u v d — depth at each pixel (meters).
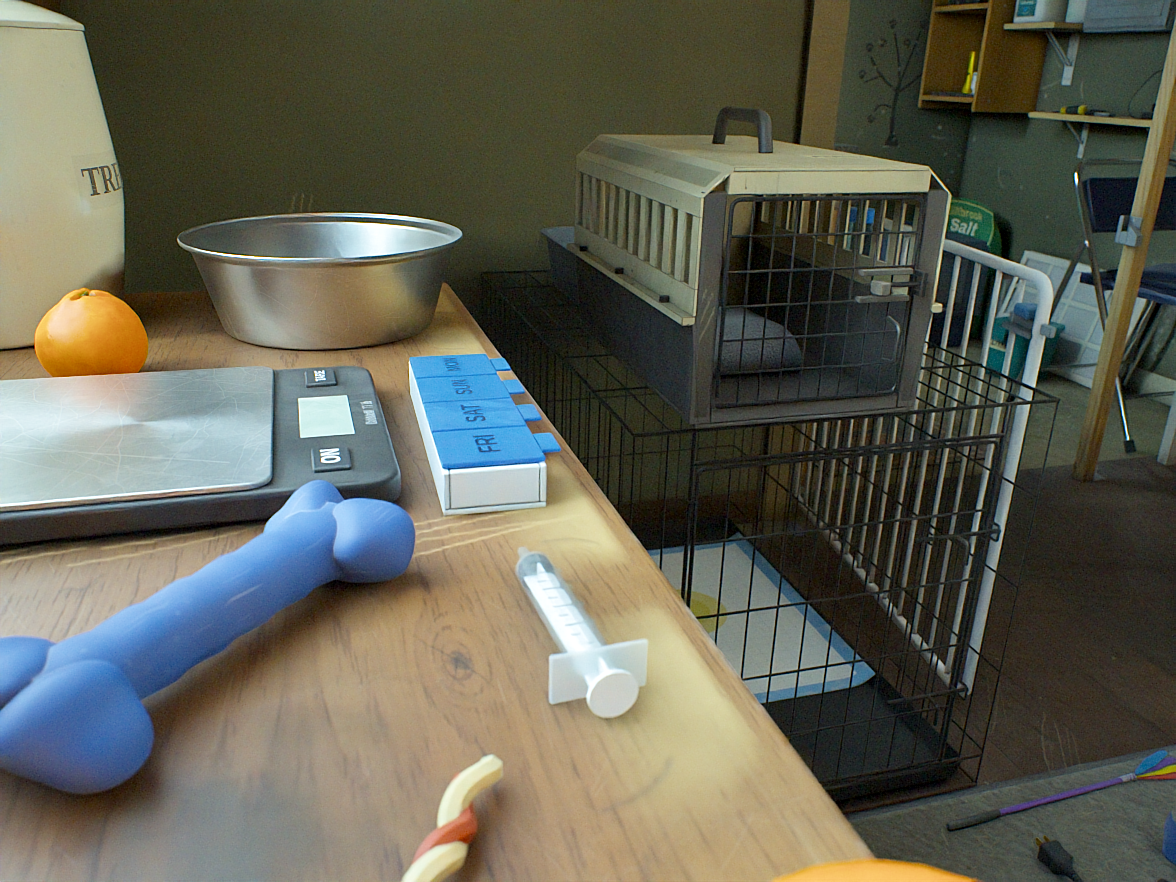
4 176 0.568
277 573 0.309
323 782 0.252
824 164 1.031
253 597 0.299
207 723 0.274
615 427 2.127
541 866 0.228
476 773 0.240
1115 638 1.875
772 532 2.049
